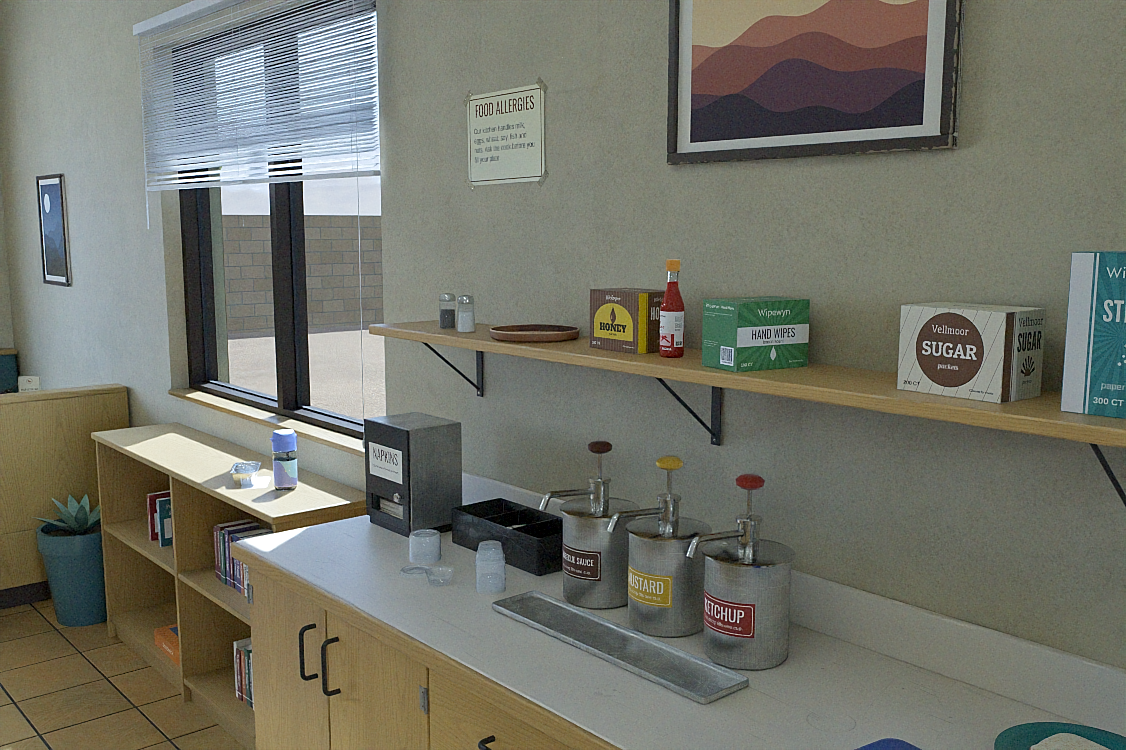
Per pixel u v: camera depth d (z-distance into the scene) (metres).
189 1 3.891
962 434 1.728
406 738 2.047
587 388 2.419
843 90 1.821
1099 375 1.393
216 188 4.198
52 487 4.622
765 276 2.003
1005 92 1.621
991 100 1.638
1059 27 1.551
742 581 1.773
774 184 1.967
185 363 4.431
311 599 2.226
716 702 1.679
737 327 1.797
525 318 2.567
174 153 4.052
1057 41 1.555
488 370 2.702
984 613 1.729
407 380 3.001
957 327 1.535
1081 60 1.532
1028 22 1.584
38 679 3.878
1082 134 1.540
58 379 5.646
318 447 3.453
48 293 5.635
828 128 1.851
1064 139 1.561
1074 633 1.619
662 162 2.176
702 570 1.948
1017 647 1.671
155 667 3.955
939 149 1.701
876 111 1.776
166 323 4.375
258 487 3.292
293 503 3.105
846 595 1.909
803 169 1.915
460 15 2.649
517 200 2.547
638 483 2.321
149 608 4.343
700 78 2.060
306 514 3.031
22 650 4.142
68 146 5.137
